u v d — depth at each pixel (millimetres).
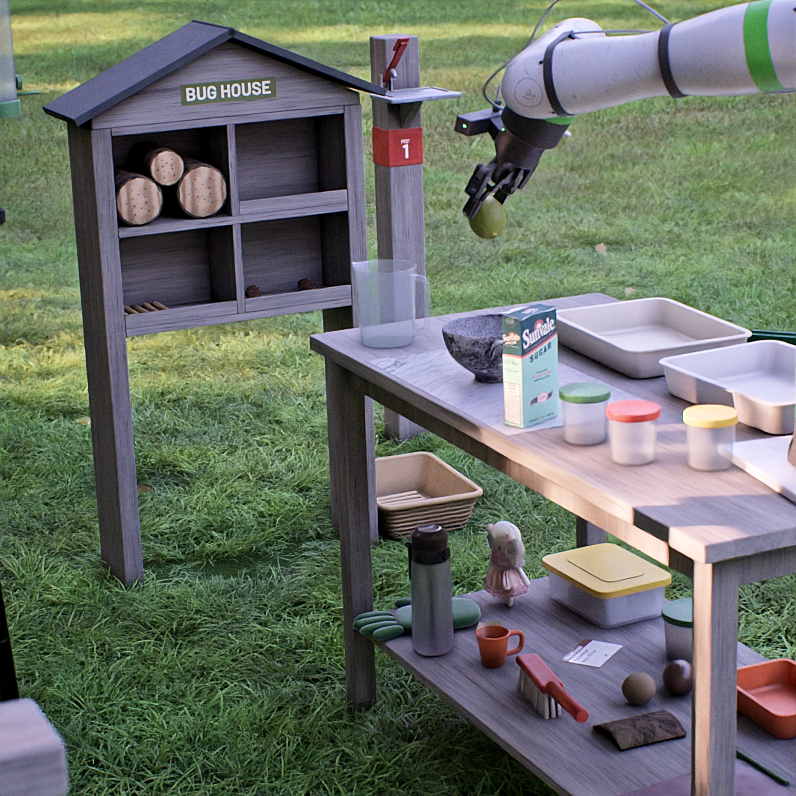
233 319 4494
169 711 3924
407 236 5419
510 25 16064
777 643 4118
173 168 4361
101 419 4509
